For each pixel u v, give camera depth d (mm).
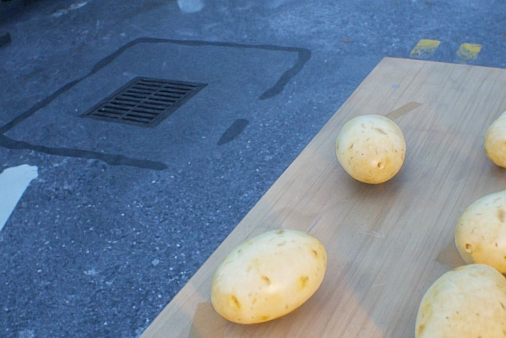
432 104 890
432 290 511
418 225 674
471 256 572
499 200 580
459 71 968
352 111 896
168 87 3172
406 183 740
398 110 885
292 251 558
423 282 603
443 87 929
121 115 2955
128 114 2968
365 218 694
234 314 553
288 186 760
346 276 622
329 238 672
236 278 551
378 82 964
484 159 763
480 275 503
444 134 820
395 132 718
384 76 979
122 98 3112
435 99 901
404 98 913
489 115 849
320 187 751
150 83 3218
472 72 961
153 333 585
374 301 590
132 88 3193
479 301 482
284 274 548
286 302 553
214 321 590
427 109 879
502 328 474
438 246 643
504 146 706
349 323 570
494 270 513
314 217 705
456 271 515
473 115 853
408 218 686
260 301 546
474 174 740
